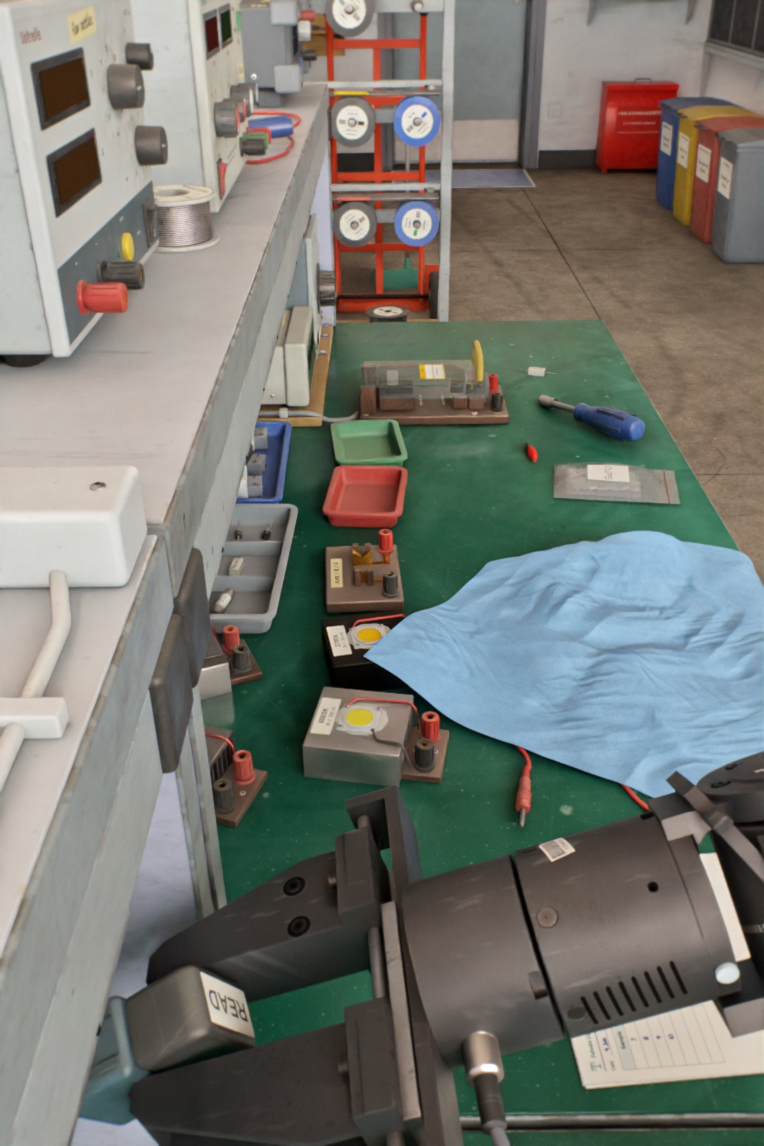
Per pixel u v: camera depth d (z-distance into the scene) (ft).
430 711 2.461
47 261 1.412
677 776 1.092
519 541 3.327
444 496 3.605
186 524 1.227
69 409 1.398
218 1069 1.028
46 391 1.456
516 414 4.224
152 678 1.050
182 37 2.103
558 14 21.333
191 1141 1.053
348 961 1.156
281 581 3.001
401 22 21.953
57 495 0.989
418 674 2.599
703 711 2.561
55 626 0.916
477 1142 1.661
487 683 2.667
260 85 3.893
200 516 1.320
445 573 3.164
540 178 21.909
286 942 1.131
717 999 1.031
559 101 22.189
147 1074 1.052
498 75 22.487
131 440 1.307
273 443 3.983
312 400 4.277
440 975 0.998
